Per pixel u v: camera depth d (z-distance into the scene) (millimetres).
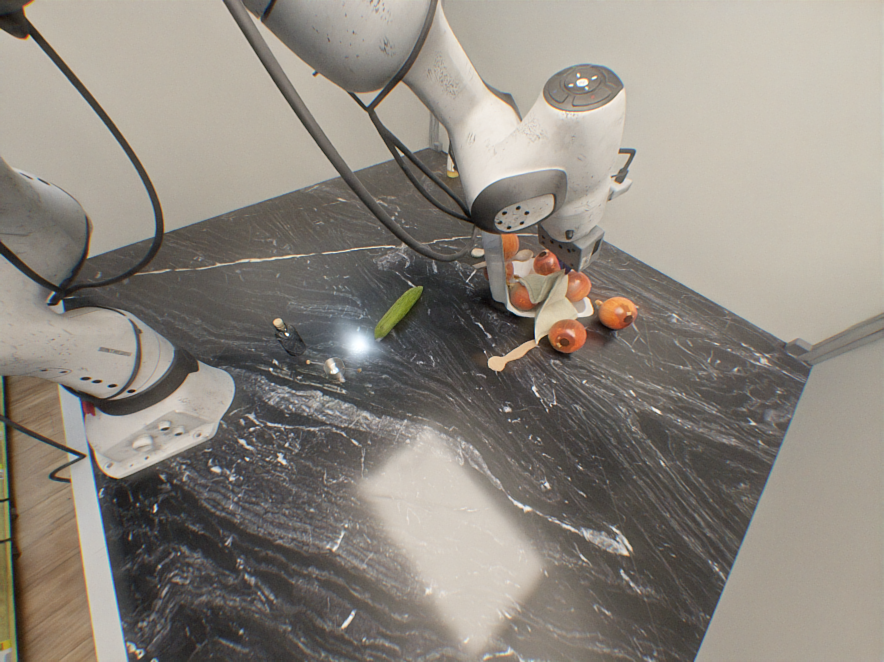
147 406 418
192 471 469
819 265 579
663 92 619
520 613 388
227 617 373
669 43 576
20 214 245
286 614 377
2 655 734
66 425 505
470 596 396
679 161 658
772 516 439
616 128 270
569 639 375
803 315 635
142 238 790
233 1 105
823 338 629
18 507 1019
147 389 402
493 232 359
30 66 523
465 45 893
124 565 398
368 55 181
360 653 360
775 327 682
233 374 572
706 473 503
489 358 620
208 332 627
